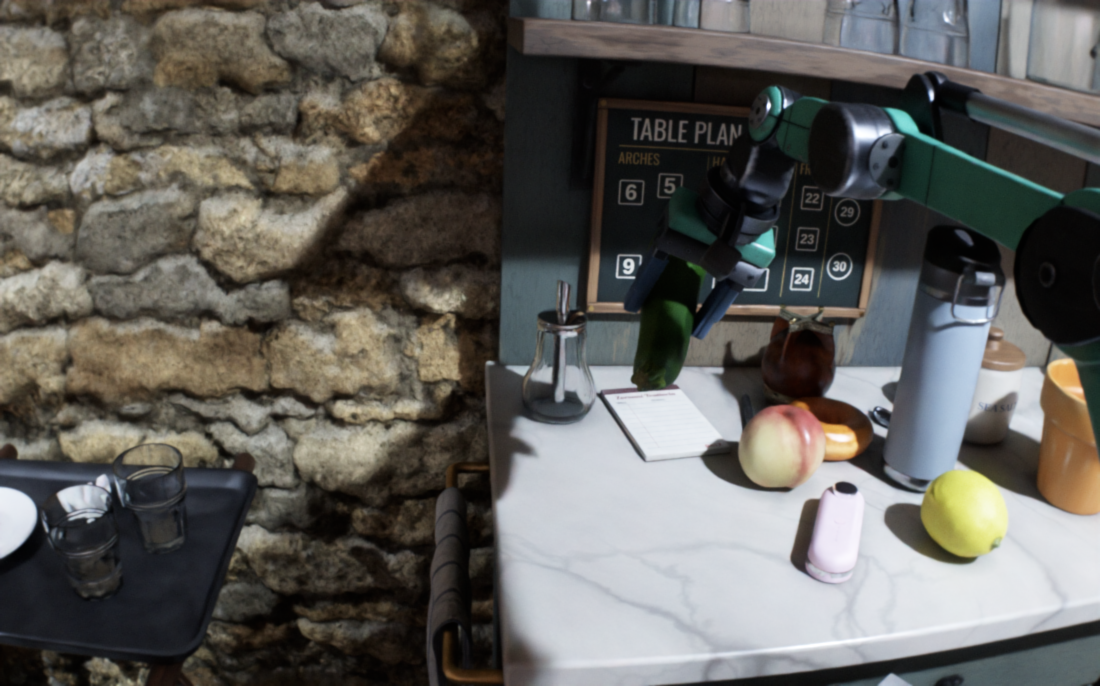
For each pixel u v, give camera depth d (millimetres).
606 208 950
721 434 889
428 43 920
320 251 1031
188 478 956
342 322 1061
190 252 1022
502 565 672
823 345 915
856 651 592
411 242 1030
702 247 576
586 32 646
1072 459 714
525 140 923
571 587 649
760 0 872
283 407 1105
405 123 961
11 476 932
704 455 845
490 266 1065
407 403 1119
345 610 1249
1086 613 614
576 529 722
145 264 1016
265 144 974
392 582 1222
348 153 989
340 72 954
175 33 880
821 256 991
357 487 1143
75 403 1089
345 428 1131
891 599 631
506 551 690
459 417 1138
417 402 1121
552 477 800
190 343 1052
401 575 1216
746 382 1013
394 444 1134
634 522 735
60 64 897
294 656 1294
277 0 899
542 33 644
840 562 645
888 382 1028
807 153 457
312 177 980
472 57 924
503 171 944
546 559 682
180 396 1087
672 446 847
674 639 594
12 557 787
